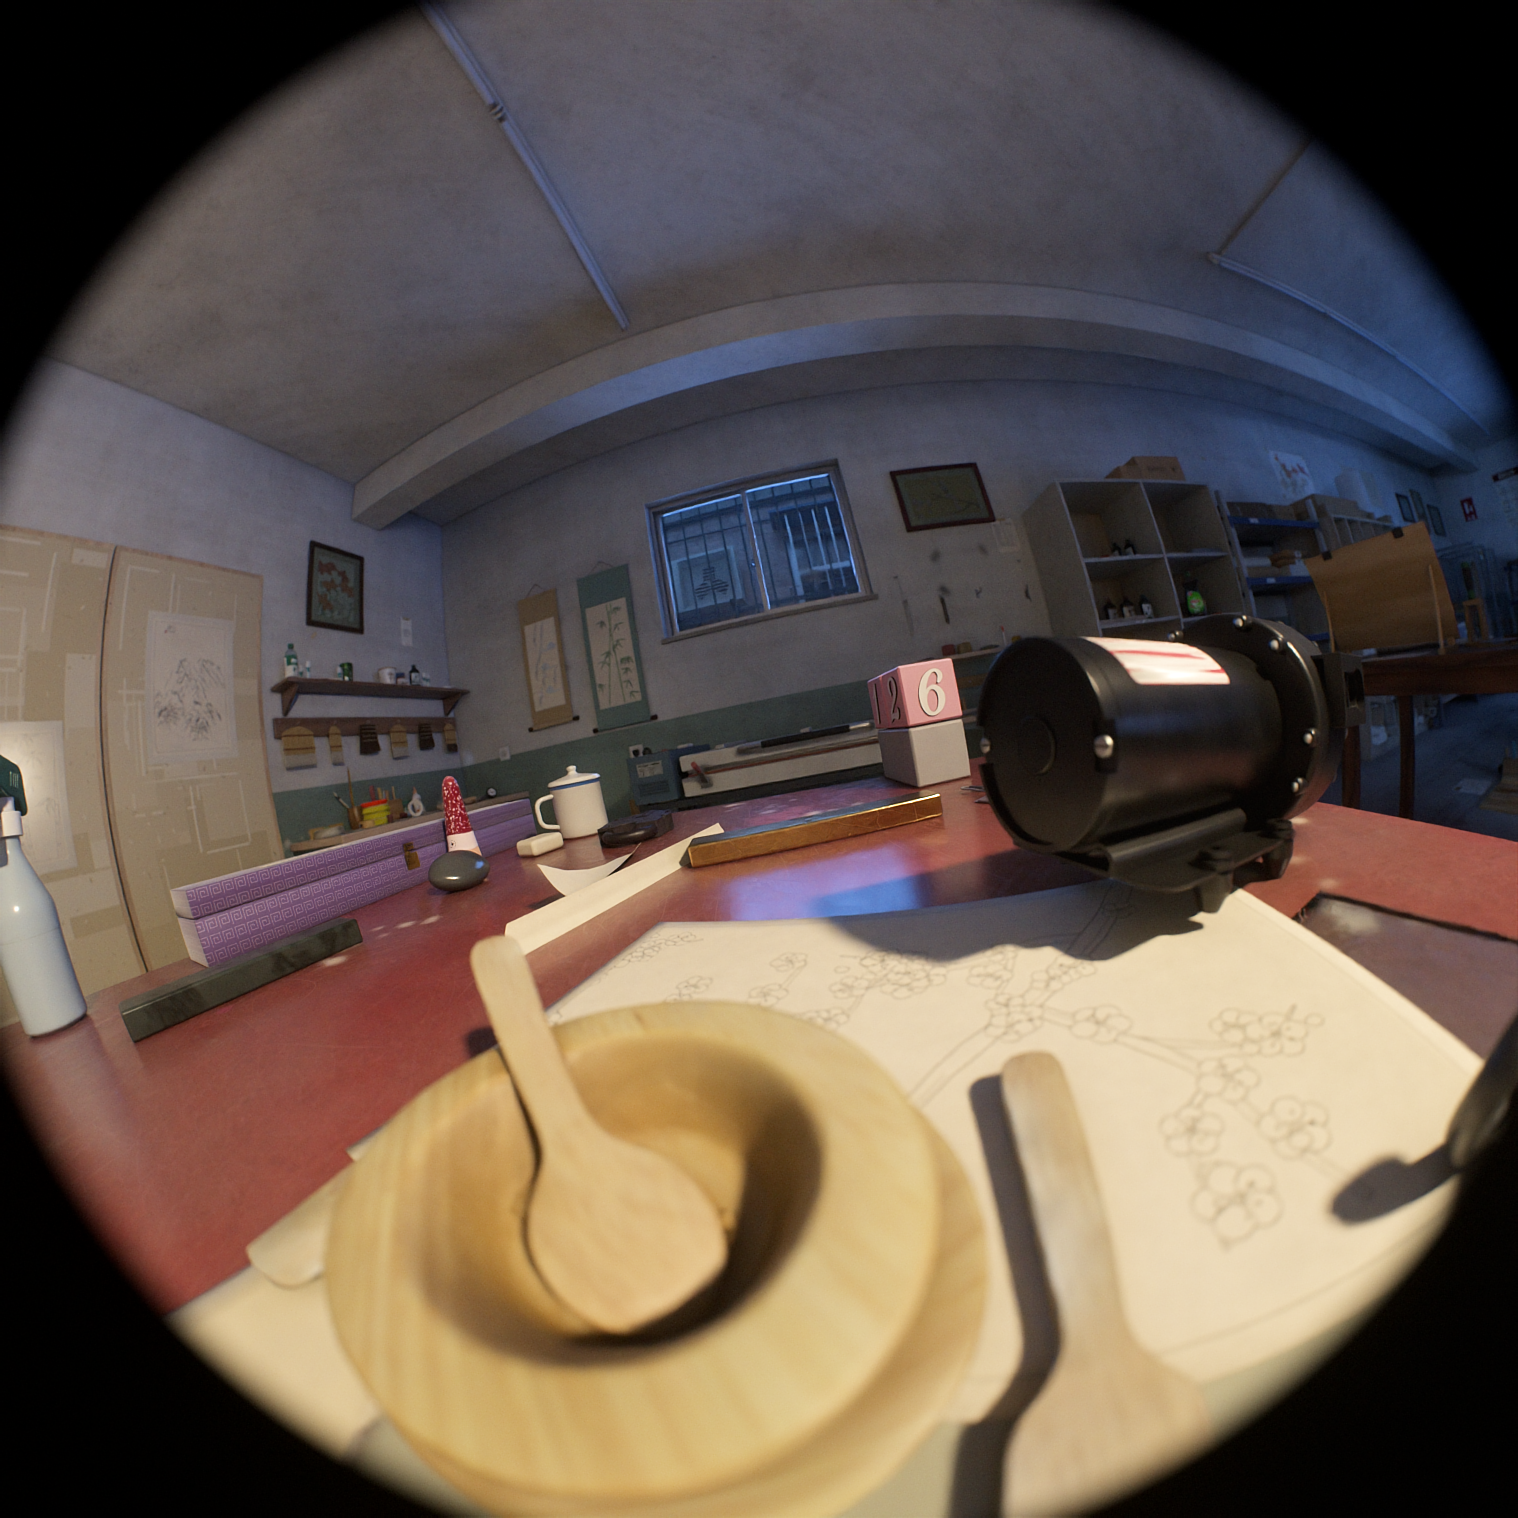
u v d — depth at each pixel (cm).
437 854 55.6
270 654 141.1
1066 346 157.1
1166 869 13.2
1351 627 63.2
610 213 92.5
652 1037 10.0
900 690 58.4
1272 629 13.7
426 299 100.1
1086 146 50.2
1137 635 218.4
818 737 173.5
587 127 53.4
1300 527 154.7
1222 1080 6.1
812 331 156.8
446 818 55.3
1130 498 187.3
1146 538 186.0
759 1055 8.7
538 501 262.2
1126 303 129.2
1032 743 16.3
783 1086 7.8
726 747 192.8
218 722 109.4
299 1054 12.3
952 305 144.3
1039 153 61.1
